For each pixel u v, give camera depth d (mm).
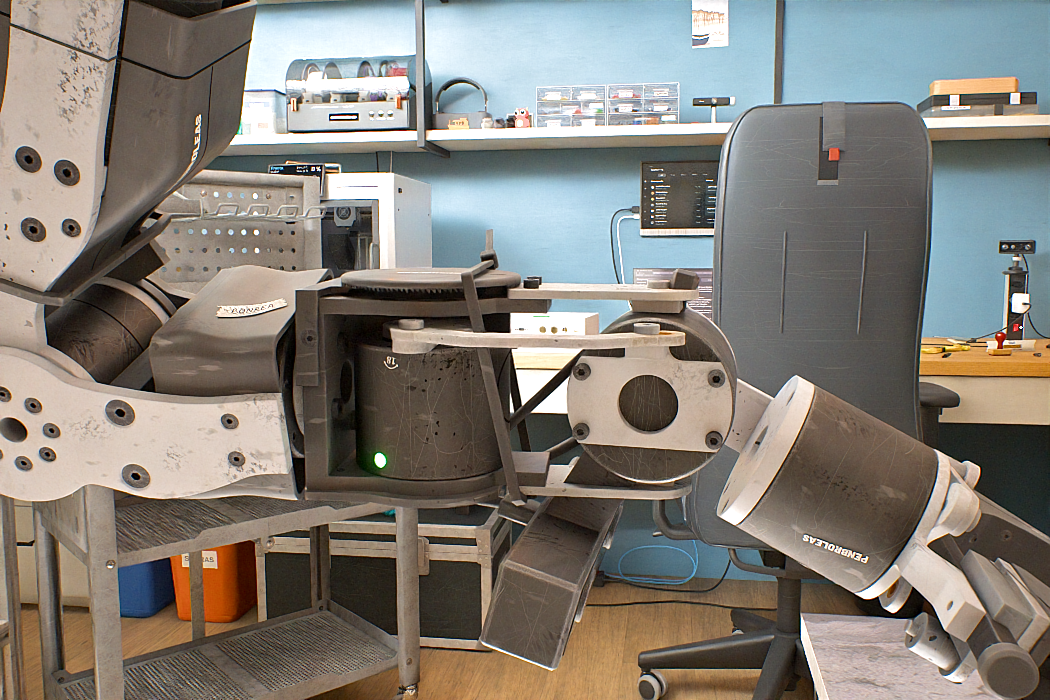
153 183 275
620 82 2797
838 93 2702
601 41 2793
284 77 2959
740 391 345
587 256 2867
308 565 2421
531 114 2762
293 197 2321
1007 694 223
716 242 1724
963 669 265
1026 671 221
